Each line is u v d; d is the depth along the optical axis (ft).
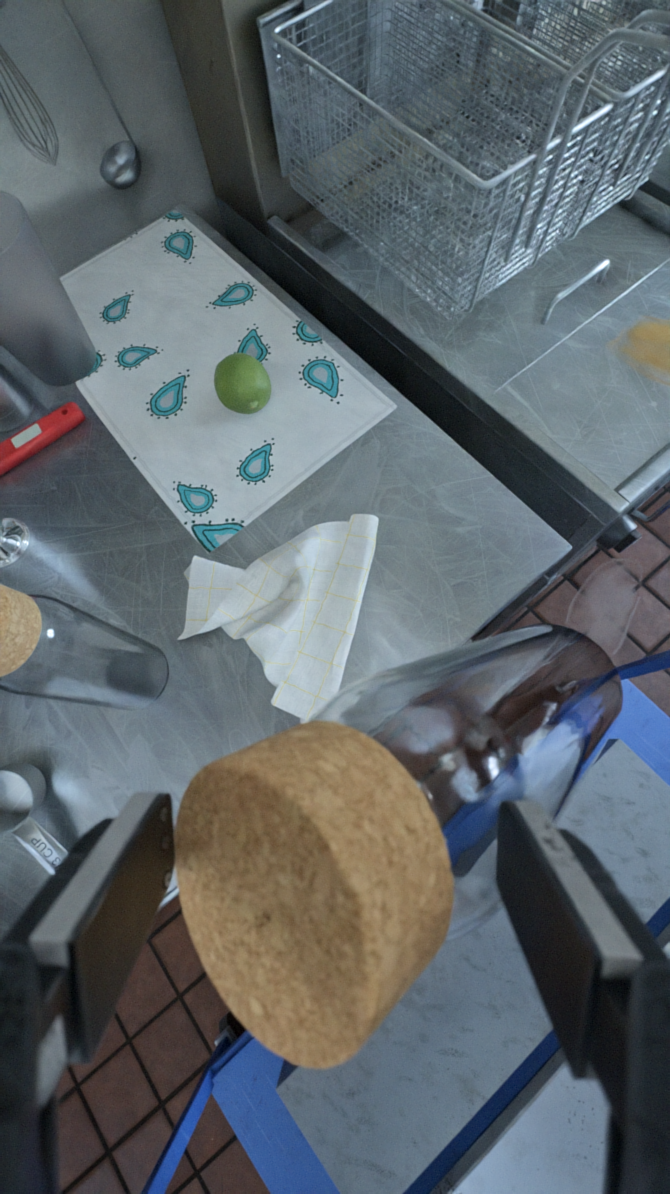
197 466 1.786
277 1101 2.922
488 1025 2.698
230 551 1.663
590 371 1.785
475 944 2.830
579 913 0.227
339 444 1.765
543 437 1.650
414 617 1.532
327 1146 2.582
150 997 3.761
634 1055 0.164
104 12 1.838
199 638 1.570
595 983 0.207
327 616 1.547
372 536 1.593
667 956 0.219
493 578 1.552
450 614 1.526
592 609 4.466
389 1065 2.676
